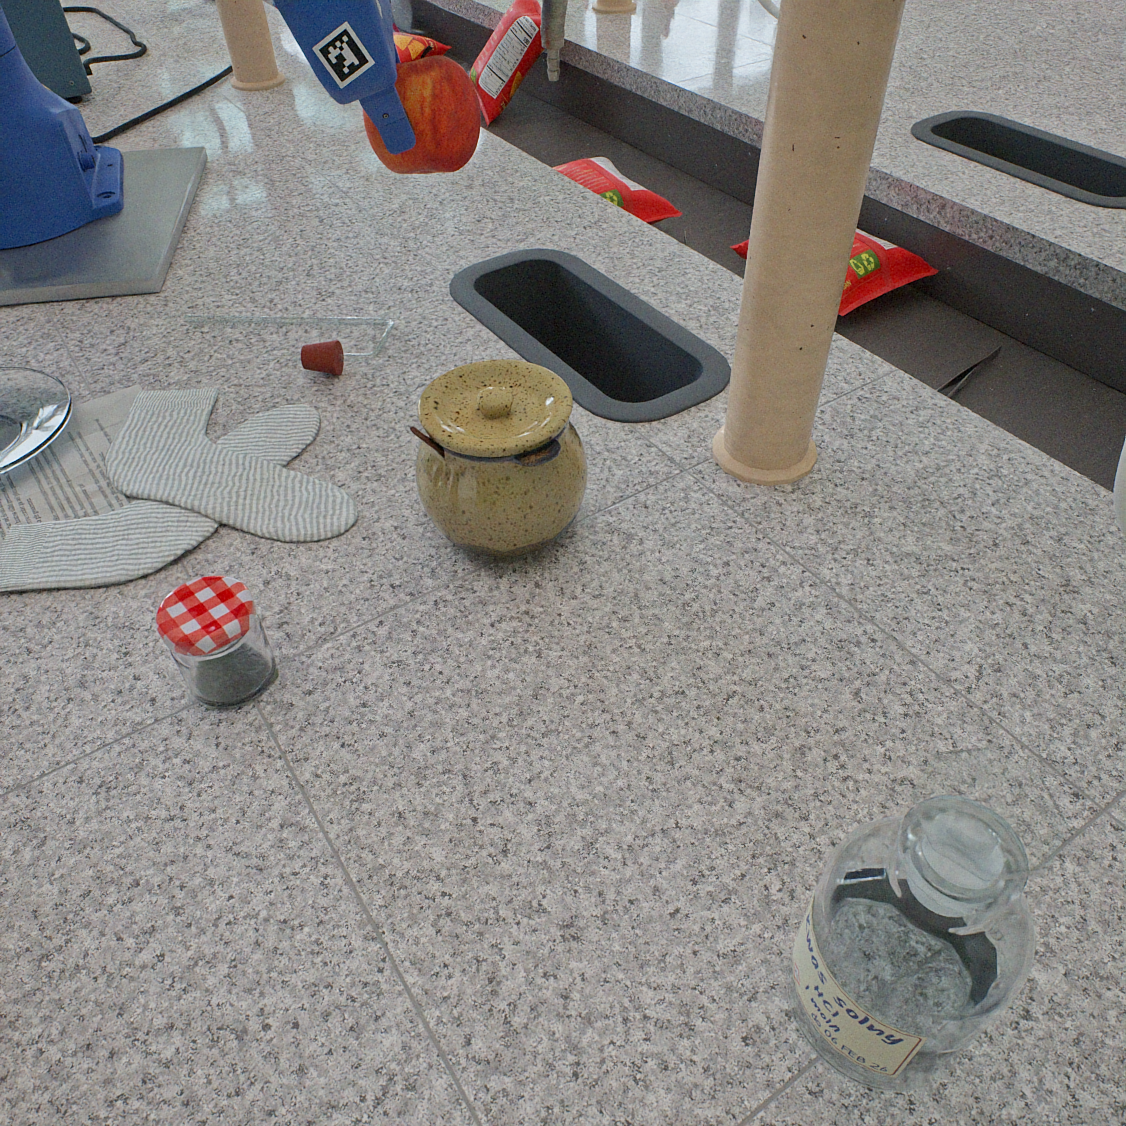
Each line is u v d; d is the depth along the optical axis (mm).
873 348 871
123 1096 335
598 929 376
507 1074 338
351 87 454
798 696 459
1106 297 788
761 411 547
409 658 481
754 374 534
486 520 487
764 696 459
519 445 464
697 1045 344
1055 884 387
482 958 369
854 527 547
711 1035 346
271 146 1001
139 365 689
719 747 438
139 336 719
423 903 385
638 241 822
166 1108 332
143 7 1427
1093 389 817
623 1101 331
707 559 530
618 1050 343
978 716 448
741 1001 355
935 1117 326
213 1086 337
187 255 817
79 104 1110
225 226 859
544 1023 351
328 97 1112
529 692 464
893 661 474
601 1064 340
